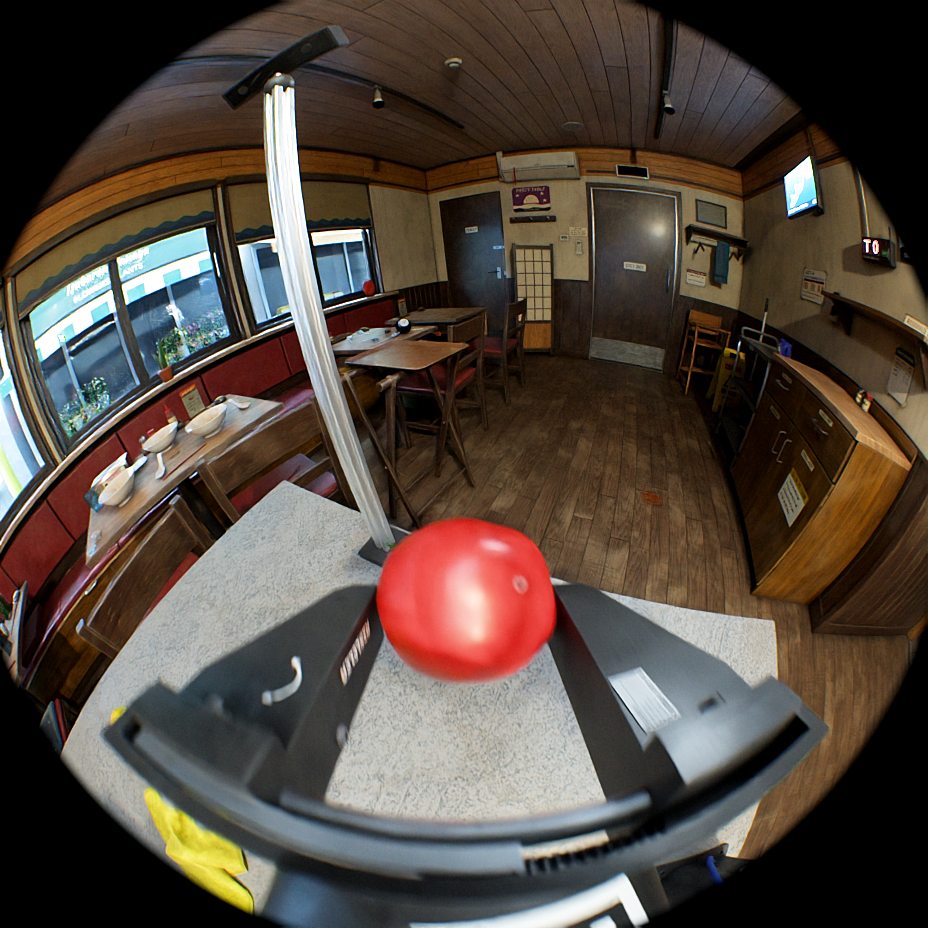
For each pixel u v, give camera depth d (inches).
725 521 45.32
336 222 74.84
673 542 44.65
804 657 18.11
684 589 36.99
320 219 69.34
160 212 27.48
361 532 16.84
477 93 36.34
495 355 83.76
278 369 75.94
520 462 68.18
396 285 111.63
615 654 2.31
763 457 37.49
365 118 43.33
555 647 3.49
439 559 3.16
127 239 23.56
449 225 113.40
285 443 29.37
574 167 69.54
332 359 9.43
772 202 28.41
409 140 63.94
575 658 2.75
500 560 3.20
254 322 67.96
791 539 24.28
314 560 15.29
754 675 6.51
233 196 42.33
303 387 79.16
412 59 20.05
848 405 16.81
